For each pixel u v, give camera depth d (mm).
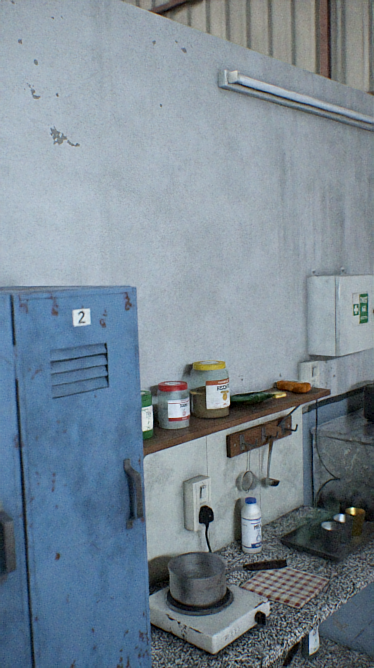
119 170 1872
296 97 2418
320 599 1915
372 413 2726
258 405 2186
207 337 2193
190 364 2135
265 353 2447
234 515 2334
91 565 1276
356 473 2578
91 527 1272
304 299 2633
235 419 2001
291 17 4639
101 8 1798
